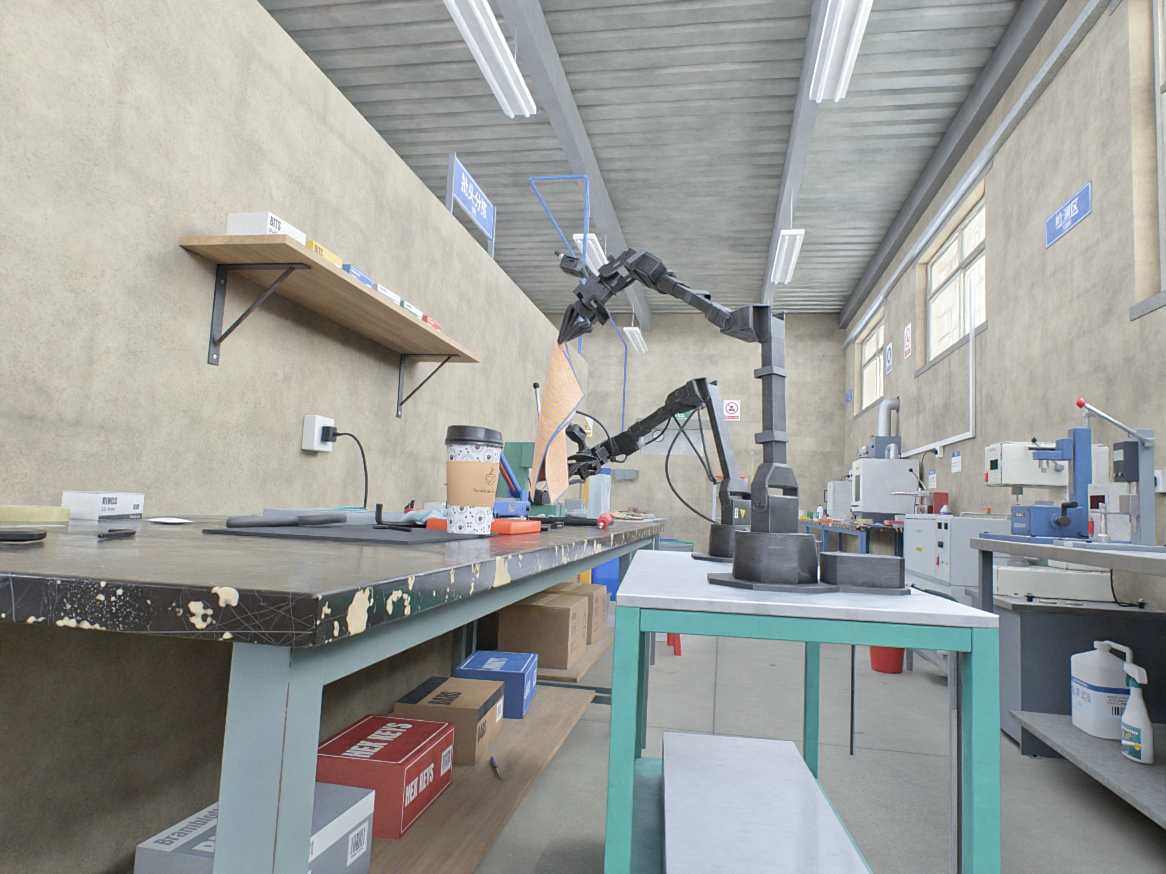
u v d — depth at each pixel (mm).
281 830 423
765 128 5676
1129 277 3143
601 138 5915
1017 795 2333
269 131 1629
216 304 1471
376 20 4576
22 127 1063
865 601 988
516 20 4084
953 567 3432
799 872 1102
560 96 4933
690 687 3550
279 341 1688
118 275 1238
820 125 5601
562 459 1447
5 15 1034
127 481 1269
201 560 547
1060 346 3776
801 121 4993
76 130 1151
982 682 894
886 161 6110
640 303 9736
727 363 10932
